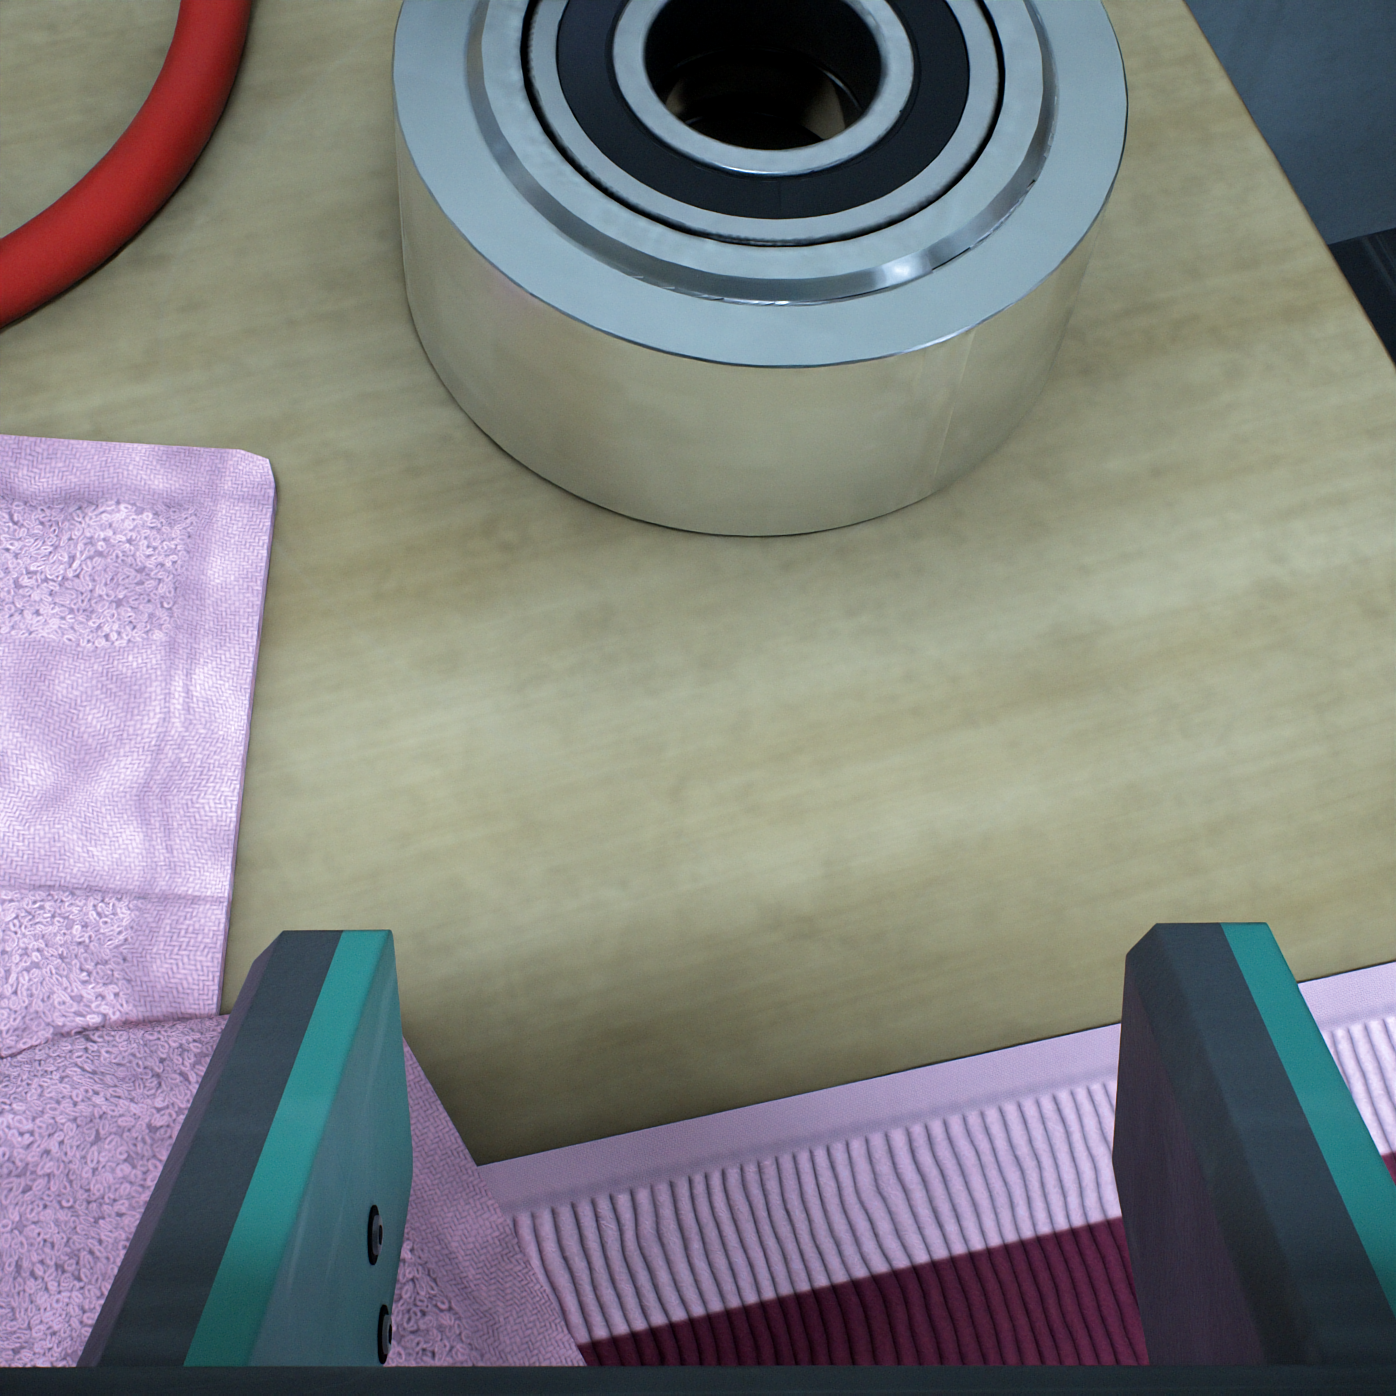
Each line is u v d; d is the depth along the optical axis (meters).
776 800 0.353
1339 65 0.990
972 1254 0.319
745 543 0.374
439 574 0.368
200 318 0.388
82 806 0.342
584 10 0.359
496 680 0.360
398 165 0.363
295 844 0.345
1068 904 0.348
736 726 0.358
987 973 0.342
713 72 0.383
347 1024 0.144
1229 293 0.402
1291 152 1.034
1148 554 0.377
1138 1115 0.151
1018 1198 0.323
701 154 0.347
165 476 0.369
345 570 0.368
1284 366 0.396
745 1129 0.326
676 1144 0.324
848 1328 0.314
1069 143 0.355
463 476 0.377
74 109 0.408
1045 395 0.390
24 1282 0.298
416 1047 0.332
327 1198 0.133
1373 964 0.346
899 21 0.361
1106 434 0.387
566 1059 0.332
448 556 0.370
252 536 0.365
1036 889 0.348
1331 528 0.381
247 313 0.389
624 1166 0.322
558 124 0.348
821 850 0.350
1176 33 0.430
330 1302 0.134
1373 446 0.389
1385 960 0.346
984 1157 0.325
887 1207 0.321
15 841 0.339
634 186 0.343
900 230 0.342
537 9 0.358
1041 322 0.355
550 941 0.341
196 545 0.363
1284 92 0.994
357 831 0.347
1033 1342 0.314
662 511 0.368
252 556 0.363
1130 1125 0.154
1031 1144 0.327
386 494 0.374
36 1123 0.306
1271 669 0.368
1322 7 0.952
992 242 0.345
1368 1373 0.093
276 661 0.359
